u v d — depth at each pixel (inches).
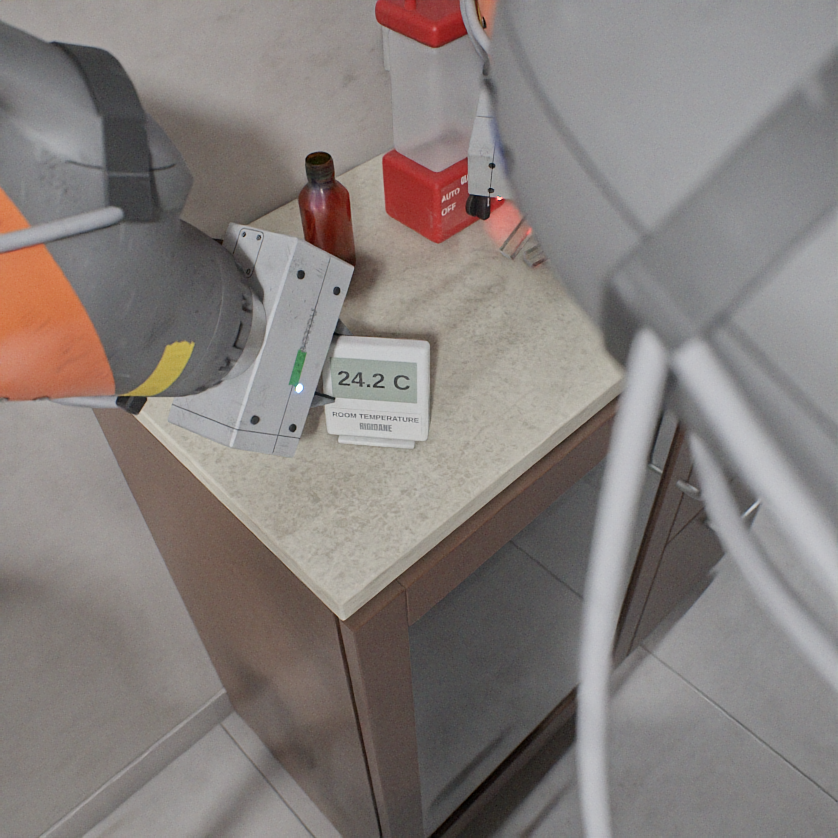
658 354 6.64
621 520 7.47
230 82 30.07
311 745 39.71
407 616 25.63
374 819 38.07
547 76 6.97
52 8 24.63
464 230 33.33
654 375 6.75
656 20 6.34
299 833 50.59
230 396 21.08
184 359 17.99
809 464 6.52
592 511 45.26
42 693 41.23
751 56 6.01
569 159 7.00
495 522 26.32
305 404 22.70
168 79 28.36
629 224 6.72
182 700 50.70
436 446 26.19
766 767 52.39
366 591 23.35
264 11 29.48
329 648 26.27
